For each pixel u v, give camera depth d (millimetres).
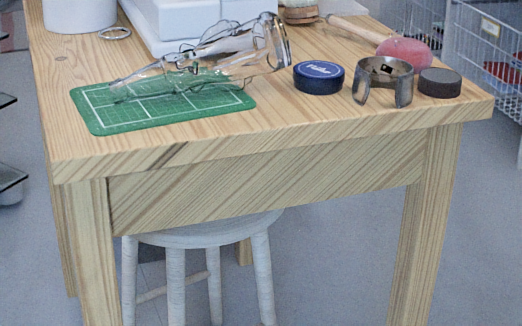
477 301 1614
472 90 818
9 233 1824
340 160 808
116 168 680
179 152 695
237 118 737
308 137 739
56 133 702
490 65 2436
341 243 1820
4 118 2438
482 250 1793
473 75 2507
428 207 874
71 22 960
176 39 854
